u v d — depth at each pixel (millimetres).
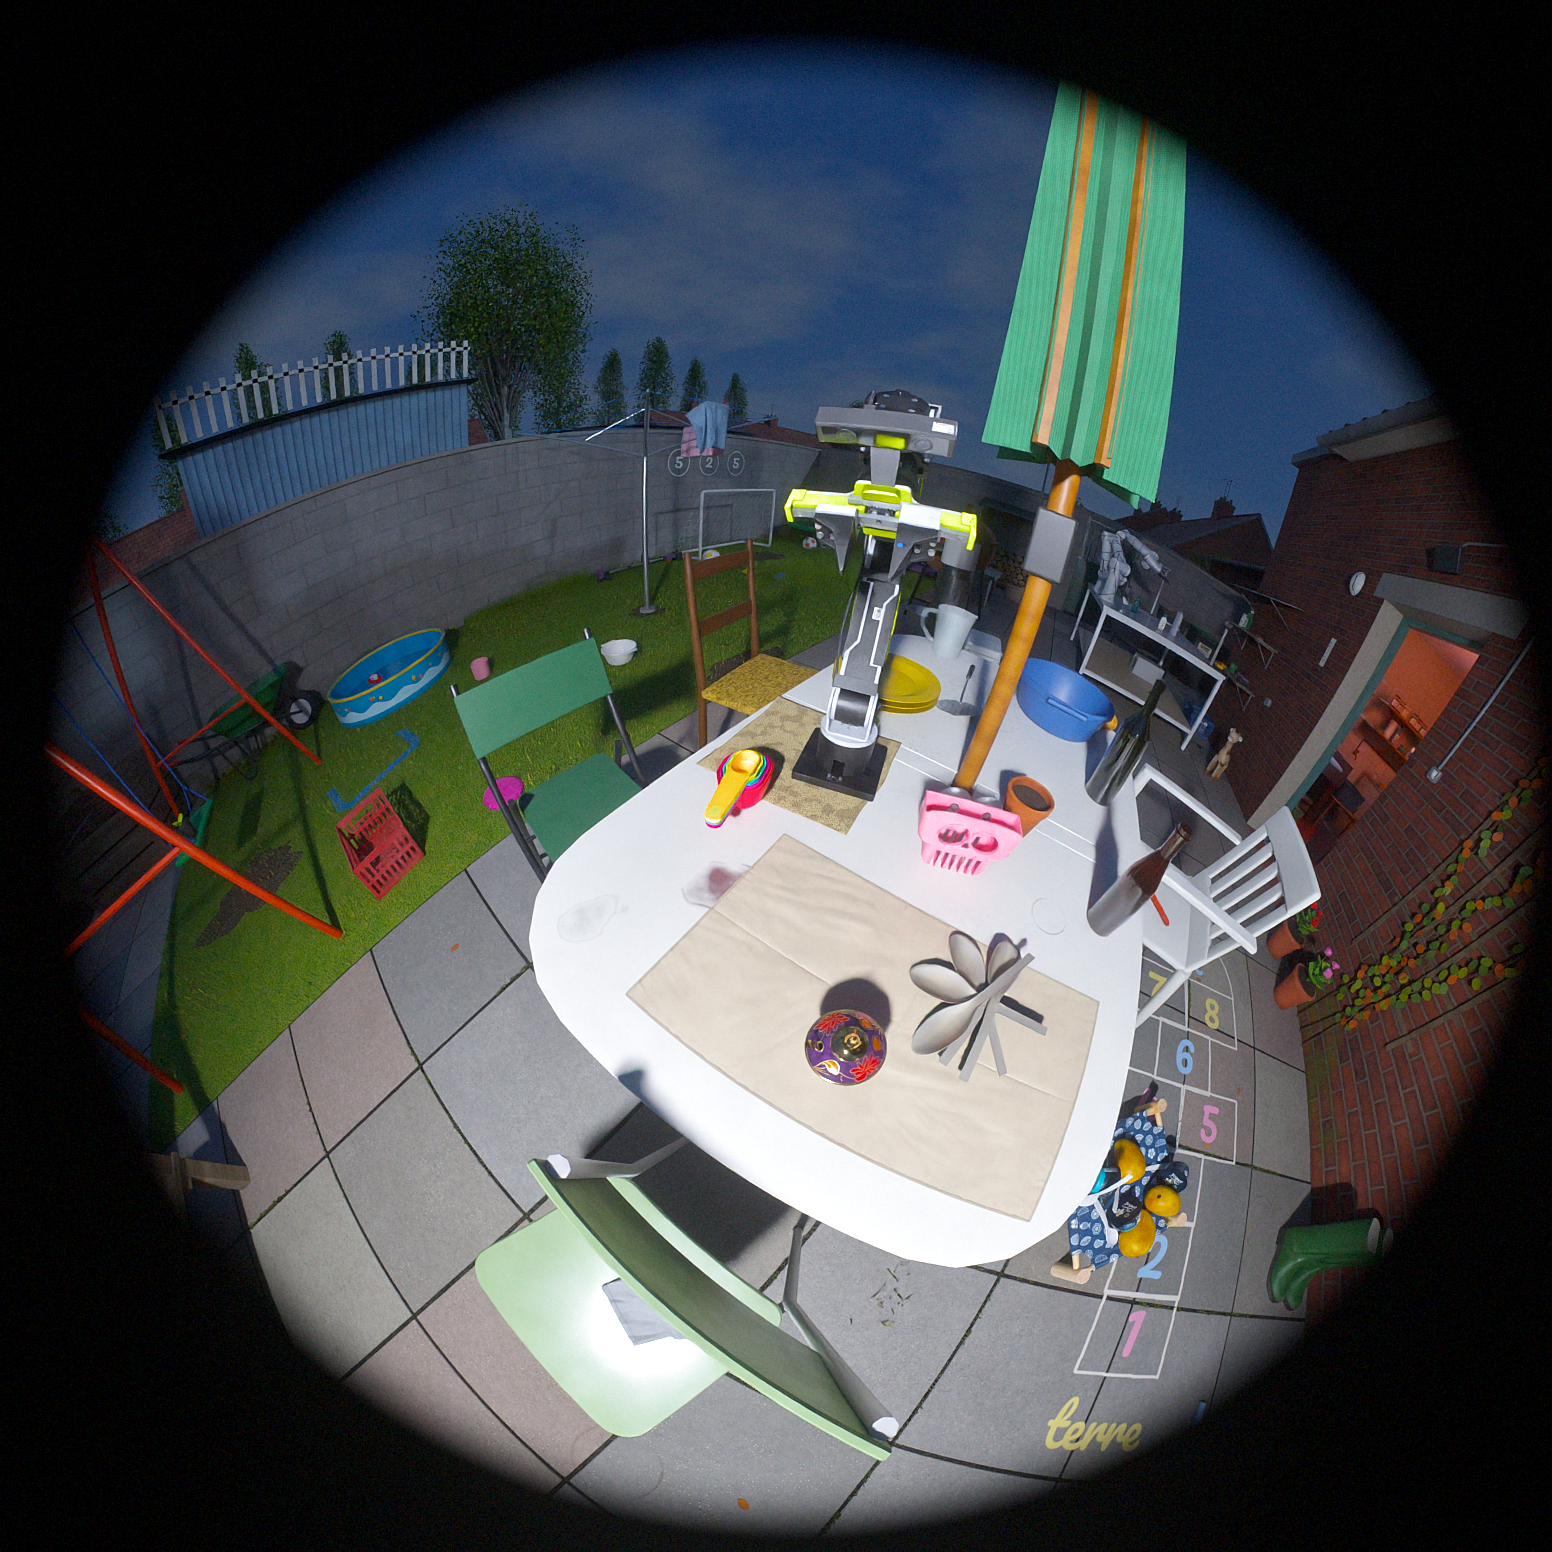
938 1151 291
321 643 1746
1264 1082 621
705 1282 181
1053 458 389
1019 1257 459
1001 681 577
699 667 1345
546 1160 180
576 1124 707
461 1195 436
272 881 829
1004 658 560
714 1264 297
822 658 2703
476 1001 882
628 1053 351
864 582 591
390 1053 645
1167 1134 629
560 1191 161
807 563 4831
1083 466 336
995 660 2399
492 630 2916
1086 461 302
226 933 535
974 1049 365
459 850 1271
